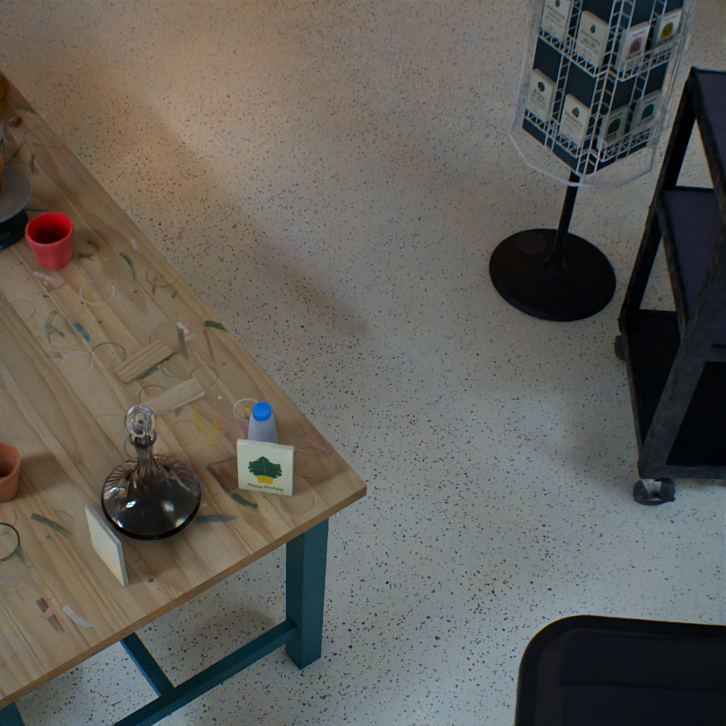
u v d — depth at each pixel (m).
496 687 3.043
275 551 3.259
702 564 3.300
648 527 3.369
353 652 3.085
